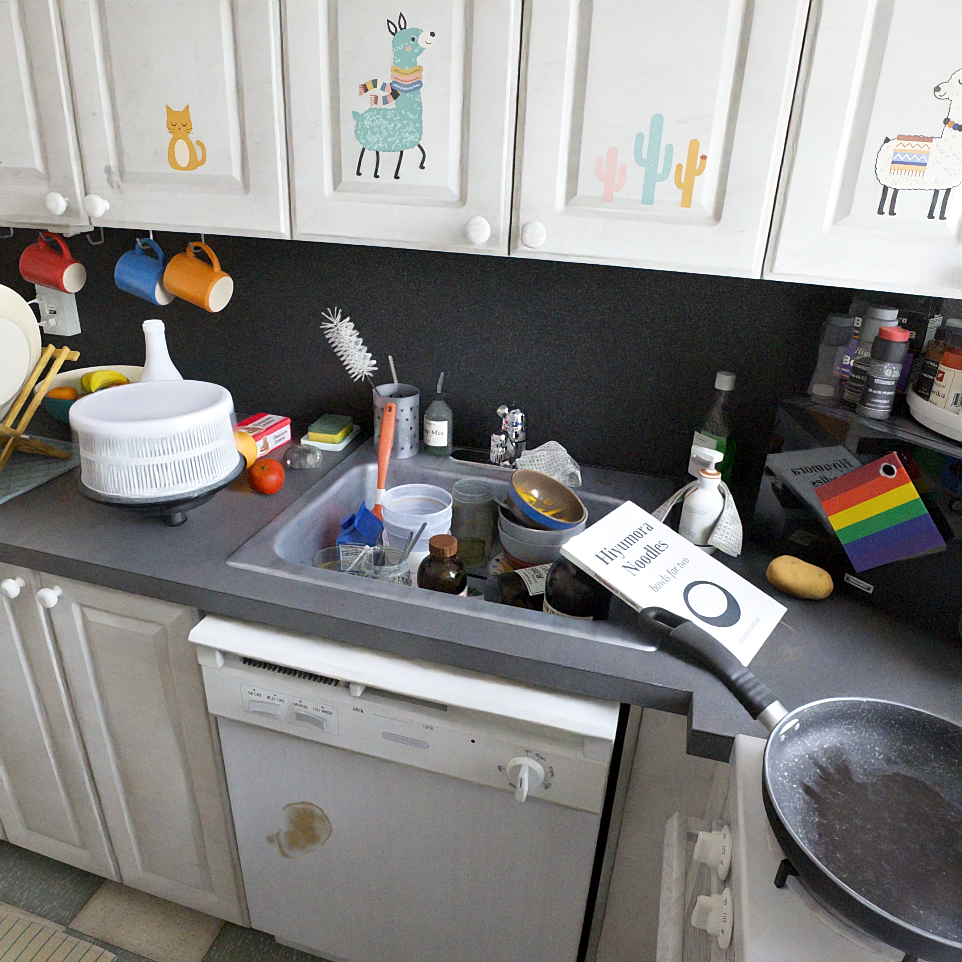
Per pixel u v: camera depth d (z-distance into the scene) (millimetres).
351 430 1528
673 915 706
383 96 974
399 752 990
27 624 1165
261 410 1609
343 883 1175
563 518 1271
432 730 957
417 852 1091
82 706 1212
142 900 1498
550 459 1352
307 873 1191
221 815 1224
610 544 995
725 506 1100
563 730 878
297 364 1538
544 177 960
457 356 1433
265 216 1089
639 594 926
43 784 1348
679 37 855
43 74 1094
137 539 1102
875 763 684
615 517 1052
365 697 981
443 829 1054
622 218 956
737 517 1115
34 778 1348
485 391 1446
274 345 1535
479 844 1046
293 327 1506
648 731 920
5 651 1212
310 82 993
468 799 1015
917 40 791
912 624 984
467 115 959
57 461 1336
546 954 1107
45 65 1088
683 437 1373
